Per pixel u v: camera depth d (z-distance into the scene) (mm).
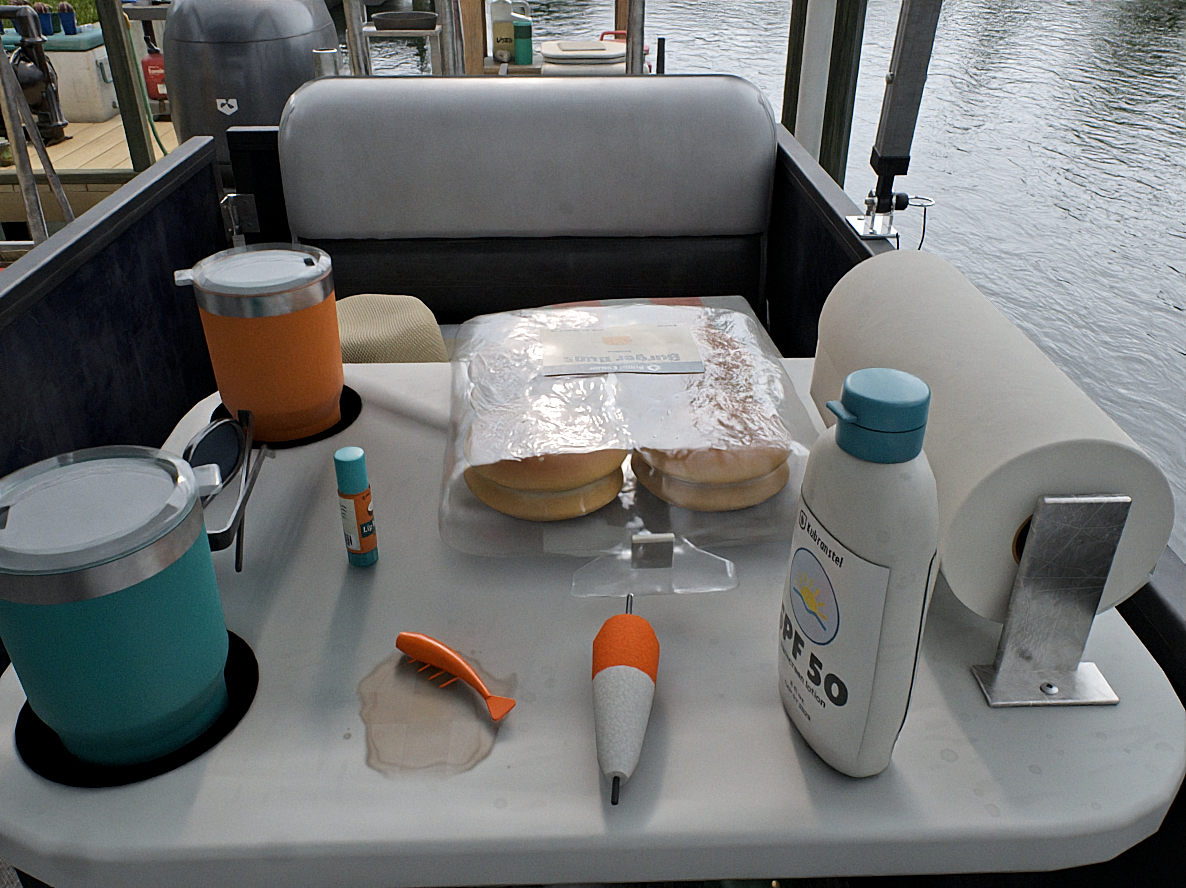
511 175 1347
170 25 2754
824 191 1175
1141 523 440
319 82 1354
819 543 383
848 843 390
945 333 524
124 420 1147
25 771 416
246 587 525
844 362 598
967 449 446
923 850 394
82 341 1050
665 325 667
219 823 393
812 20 2532
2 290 903
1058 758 423
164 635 400
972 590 456
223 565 542
